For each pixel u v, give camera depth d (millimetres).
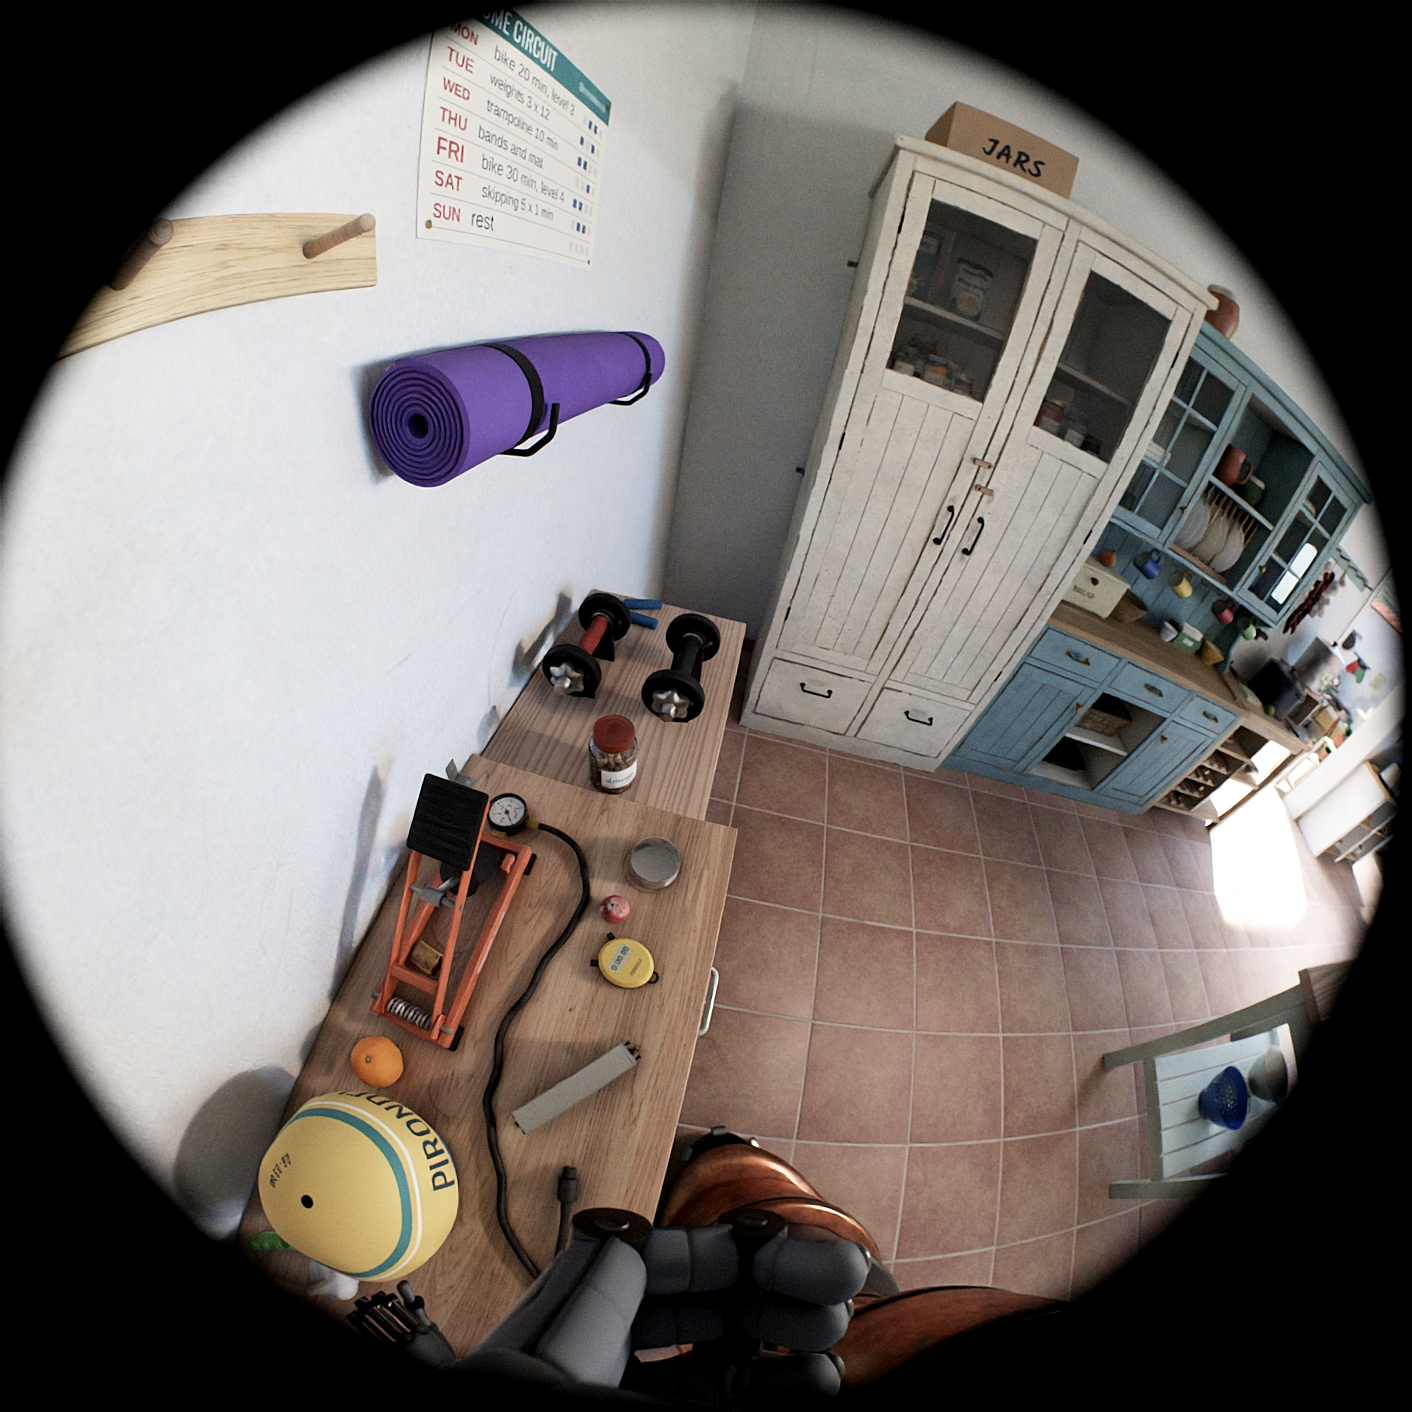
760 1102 991
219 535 214
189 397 153
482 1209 287
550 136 304
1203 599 1393
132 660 169
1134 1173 681
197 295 117
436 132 190
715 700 892
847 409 1045
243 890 281
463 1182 303
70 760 130
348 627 375
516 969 488
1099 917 1443
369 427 317
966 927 1411
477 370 301
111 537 136
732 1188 631
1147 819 1865
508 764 725
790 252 1100
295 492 268
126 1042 141
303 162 123
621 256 621
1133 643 1353
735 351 1387
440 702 577
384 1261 156
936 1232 692
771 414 1526
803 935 1362
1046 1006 1188
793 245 1081
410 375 273
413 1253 175
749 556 1967
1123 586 1306
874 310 849
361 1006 411
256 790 294
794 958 1305
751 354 1384
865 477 1166
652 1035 458
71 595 119
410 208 227
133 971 163
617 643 972
